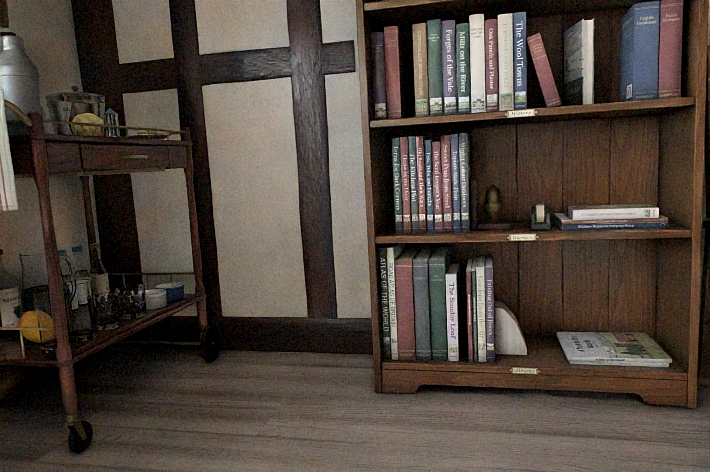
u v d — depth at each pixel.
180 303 1.788
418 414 1.463
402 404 1.528
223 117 1.934
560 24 1.628
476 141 1.728
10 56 1.279
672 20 1.362
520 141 1.698
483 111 1.494
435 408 1.493
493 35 1.462
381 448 1.300
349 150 1.849
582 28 1.476
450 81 1.500
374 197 1.559
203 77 1.925
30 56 1.818
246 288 2.007
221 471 1.239
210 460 1.288
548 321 1.755
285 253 1.953
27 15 1.811
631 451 1.233
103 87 2.018
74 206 1.993
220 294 2.034
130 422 1.510
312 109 1.853
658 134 1.610
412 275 1.574
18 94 1.284
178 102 1.961
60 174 1.393
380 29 1.697
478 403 1.510
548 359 1.552
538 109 1.407
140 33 1.961
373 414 1.477
